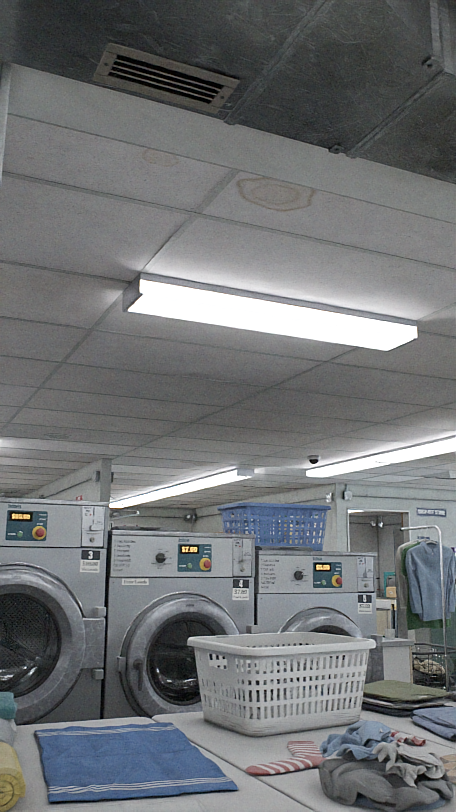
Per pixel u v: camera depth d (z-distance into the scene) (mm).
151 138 1799
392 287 2773
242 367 3899
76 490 8018
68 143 1844
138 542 3515
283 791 1598
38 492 10035
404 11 1384
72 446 6523
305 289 2799
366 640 2379
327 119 1678
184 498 11344
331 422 5352
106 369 3965
